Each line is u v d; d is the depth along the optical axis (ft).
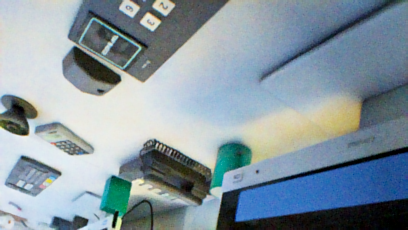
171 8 1.508
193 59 1.857
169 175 3.057
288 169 1.823
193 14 1.531
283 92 1.817
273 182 1.883
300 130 2.165
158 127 2.600
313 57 1.562
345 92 1.700
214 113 2.248
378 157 1.424
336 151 1.605
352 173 1.499
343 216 1.486
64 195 5.092
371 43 1.420
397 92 1.572
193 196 3.086
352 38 1.422
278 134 2.267
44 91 2.574
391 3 1.281
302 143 2.286
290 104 1.887
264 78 1.790
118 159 3.350
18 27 2.005
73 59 2.008
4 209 7.472
